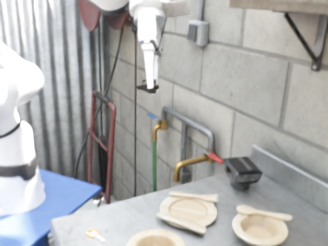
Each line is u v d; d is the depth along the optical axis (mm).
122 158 2138
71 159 2078
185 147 1374
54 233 717
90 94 2008
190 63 1309
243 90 1066
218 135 1217
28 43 1759
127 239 702
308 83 852
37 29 1765
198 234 724
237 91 1091
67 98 1947
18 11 1689
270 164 949
